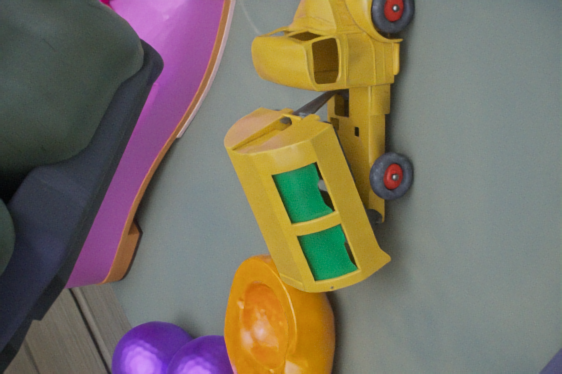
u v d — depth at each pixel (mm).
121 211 674
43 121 71
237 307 561
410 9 475
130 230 692
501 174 449
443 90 470
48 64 78
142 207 691
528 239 442
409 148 491
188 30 584
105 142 76
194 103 620
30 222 63
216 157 617
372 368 530
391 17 473
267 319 559
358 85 476
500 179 450
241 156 476
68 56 81
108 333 1040
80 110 76
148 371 629
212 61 600
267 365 547
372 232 484
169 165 658
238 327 562
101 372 1013
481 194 460
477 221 463
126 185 660
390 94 497
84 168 72
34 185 67
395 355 516
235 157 481
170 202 663
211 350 588
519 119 438
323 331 531
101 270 702
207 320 645
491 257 459
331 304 550
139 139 632
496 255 457
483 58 450
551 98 424
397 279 508
